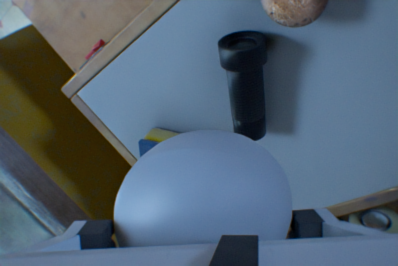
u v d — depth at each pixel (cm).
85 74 42.6
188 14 34.2
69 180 67.7
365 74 31.5
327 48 31.4
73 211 66.1
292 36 31.9
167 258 9.4
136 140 45.7
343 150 36.2
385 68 30.6
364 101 32.8
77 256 9.7
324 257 9.0
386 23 28.7
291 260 9.0
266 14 31.6
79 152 71.2
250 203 12.3
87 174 70.8
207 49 35.5
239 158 12.9
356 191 38.3
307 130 36.4
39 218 65.5
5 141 61.8
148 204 13.0
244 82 32.0
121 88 42.0
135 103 42.5
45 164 65.4
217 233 12.1
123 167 77.5
